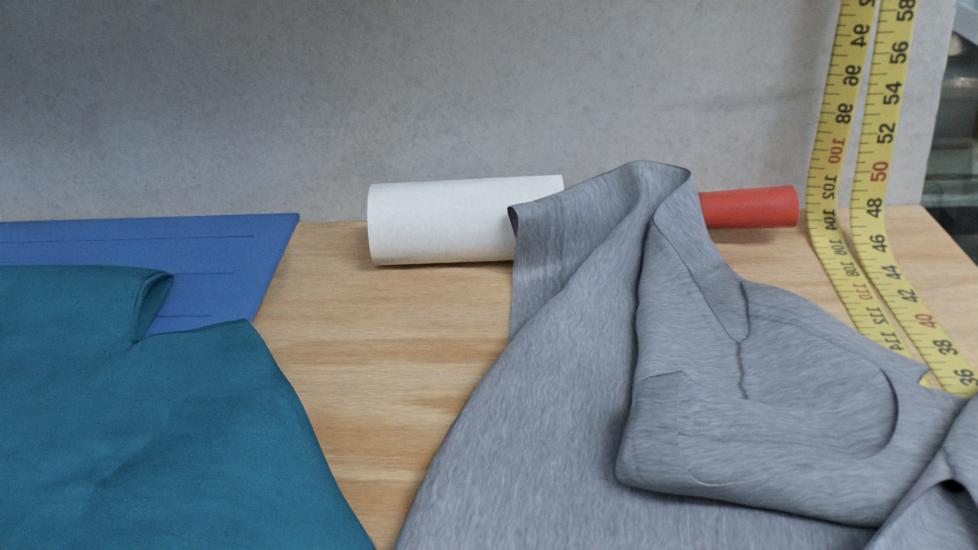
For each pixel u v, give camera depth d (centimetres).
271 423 33.6
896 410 31.7
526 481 31.2
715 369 35.5
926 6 42.7
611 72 46.4
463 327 41.3
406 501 31.8
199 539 28.5
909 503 26.1
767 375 34.8
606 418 33.6
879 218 43.4
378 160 50.7
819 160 45.3
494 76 47.4
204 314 42.2
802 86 45.3
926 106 44.9
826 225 45.2
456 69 47.5
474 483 30.8
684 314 38.6
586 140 48.4
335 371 39.3
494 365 36.2
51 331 40.2
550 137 48.6
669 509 29.8
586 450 32.5
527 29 46.0
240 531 29.0
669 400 30.3
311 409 37.1
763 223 43.7
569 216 43.3
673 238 42.2
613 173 45.0
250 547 28.6
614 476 31.4
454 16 46.2
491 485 30.8
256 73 49.3
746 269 43.2
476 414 33.8
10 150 53.8
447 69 47.6
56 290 41.7
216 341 39.1
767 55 44.9
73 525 29.8
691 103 46.6
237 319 40.7
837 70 43.2
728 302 39.5
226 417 33.9
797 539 28.1
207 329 40.2
